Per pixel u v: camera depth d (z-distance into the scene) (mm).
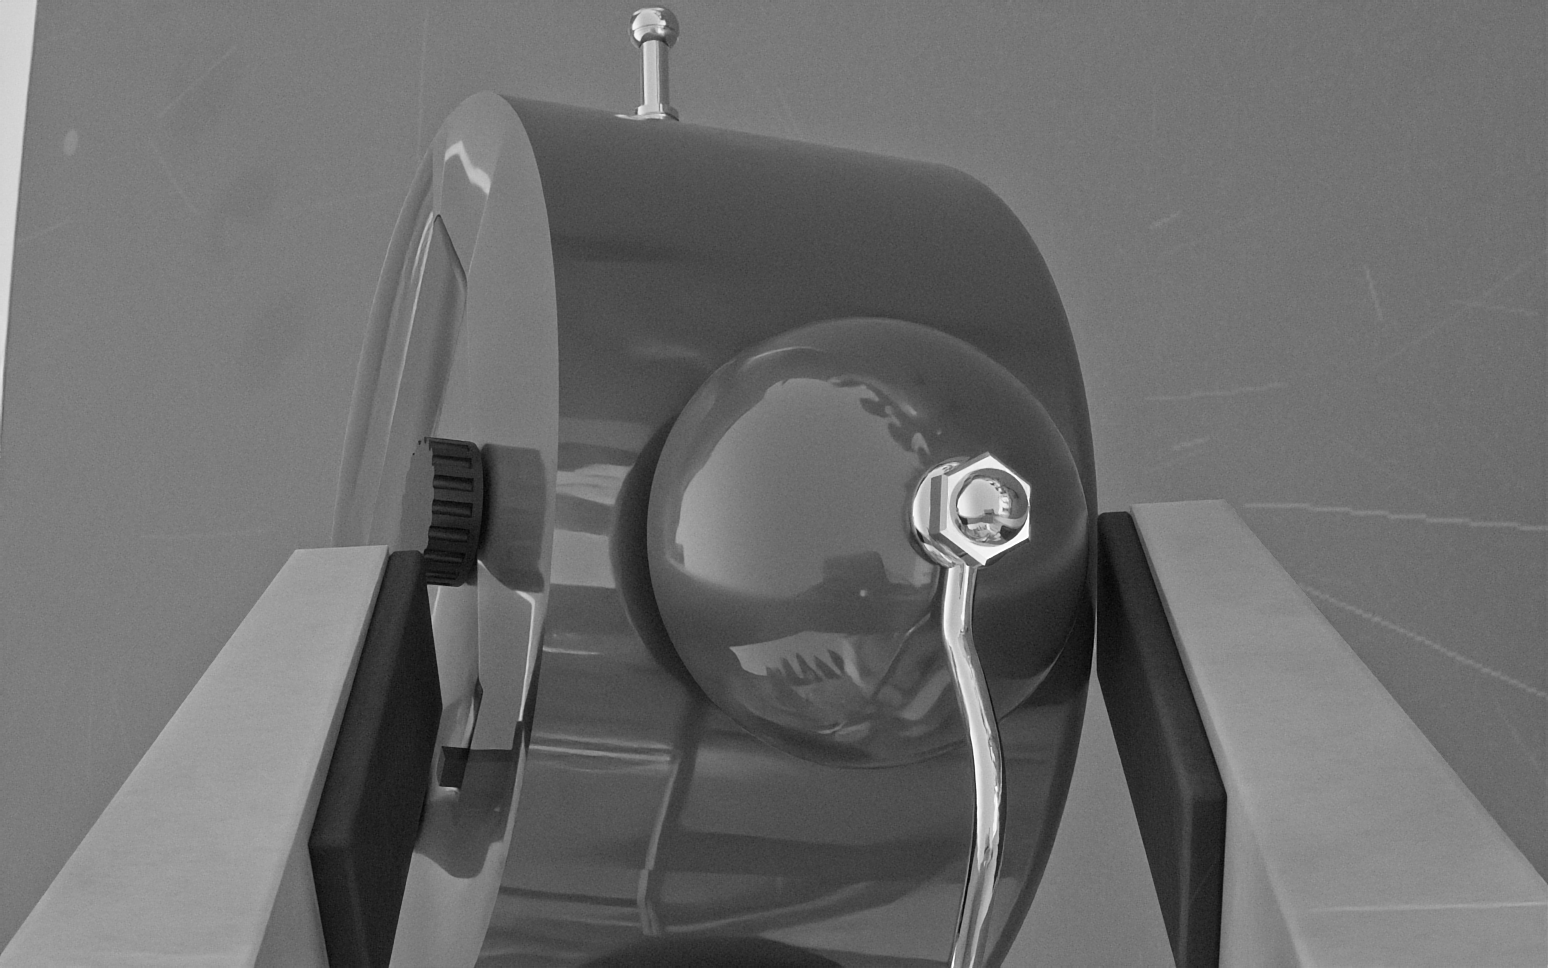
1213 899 115
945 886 144
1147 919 243
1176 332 247
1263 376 240
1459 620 224
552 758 133
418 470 149
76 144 386
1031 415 131
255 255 350
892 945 146
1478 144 226
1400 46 232
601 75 306
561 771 134
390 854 124
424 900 152
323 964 115
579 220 141
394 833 126
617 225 142
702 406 131
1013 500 120
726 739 136
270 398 345
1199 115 247
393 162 331
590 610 133
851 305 145
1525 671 219
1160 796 121
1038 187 260
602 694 133
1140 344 250
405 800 130
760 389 129
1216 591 130
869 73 277
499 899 136
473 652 146
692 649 129
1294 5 241
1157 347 249
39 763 379
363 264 334
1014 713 142
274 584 138
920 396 127
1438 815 106
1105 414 252
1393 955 96
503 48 318
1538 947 95
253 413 347
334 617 133
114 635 367
